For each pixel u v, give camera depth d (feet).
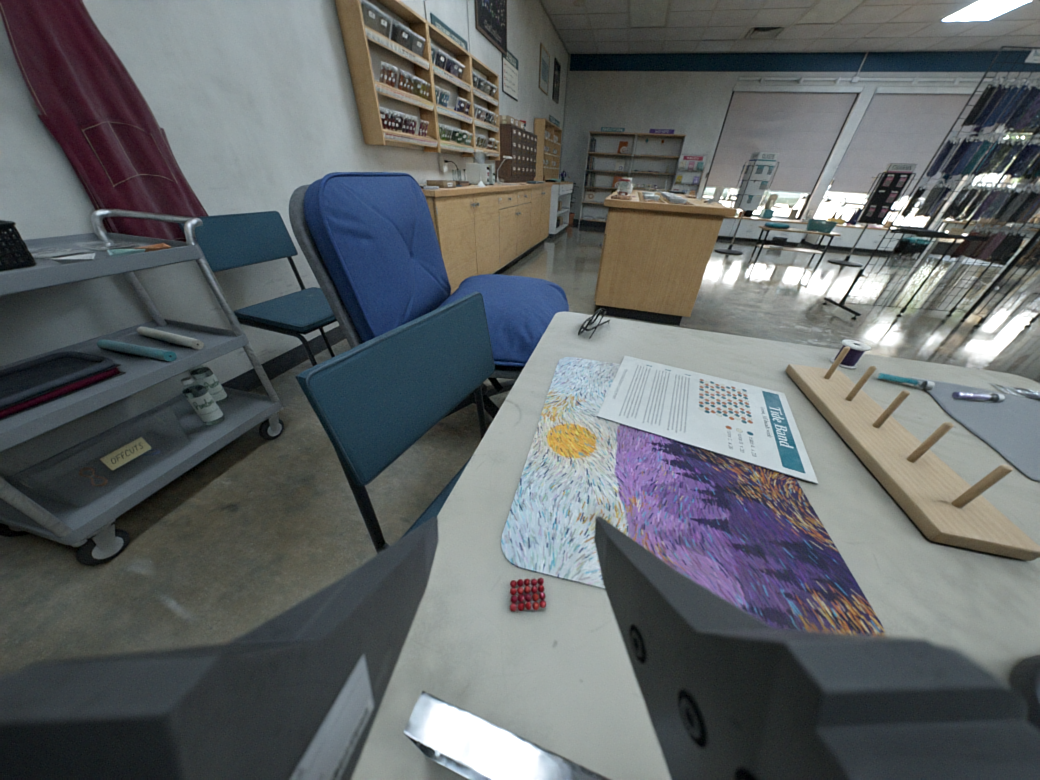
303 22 5.285
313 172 5.905
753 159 16.695
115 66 3.428
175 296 4.359
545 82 17.573
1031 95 7.553
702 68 20.046
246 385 5.440
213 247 4.262
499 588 0.897
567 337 2.297
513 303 3.772
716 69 19.923
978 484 1.081
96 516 2.932
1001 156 8.204
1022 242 19.516
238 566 3.166
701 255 7.855
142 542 3.311
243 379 5.377
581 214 25.876
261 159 5.054
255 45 4.715
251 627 2.764
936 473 1.269
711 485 1.232
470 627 0.818
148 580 3.024
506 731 0.510
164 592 2.949
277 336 5.811
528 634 0.812
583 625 0.834
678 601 0.230
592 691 0.729
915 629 0.868
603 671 0.759
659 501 1.158
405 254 3.835
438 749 0.490
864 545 1.066
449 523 1.052
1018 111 7.728
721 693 0.181
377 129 6.661
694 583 0.253
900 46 17.214
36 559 3.127
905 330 9.658
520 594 0.866
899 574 0.991
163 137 3.905
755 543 1.042
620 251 8.255
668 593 0.239
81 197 3.471
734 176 22.586
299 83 5.394
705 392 1.760
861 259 19.442
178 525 3.480
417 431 1.859
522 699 0.711
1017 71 17.278
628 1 14.439
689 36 17.550
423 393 1.856
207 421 4.030
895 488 1.220
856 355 2.072
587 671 0.757
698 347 2.273
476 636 0.803
